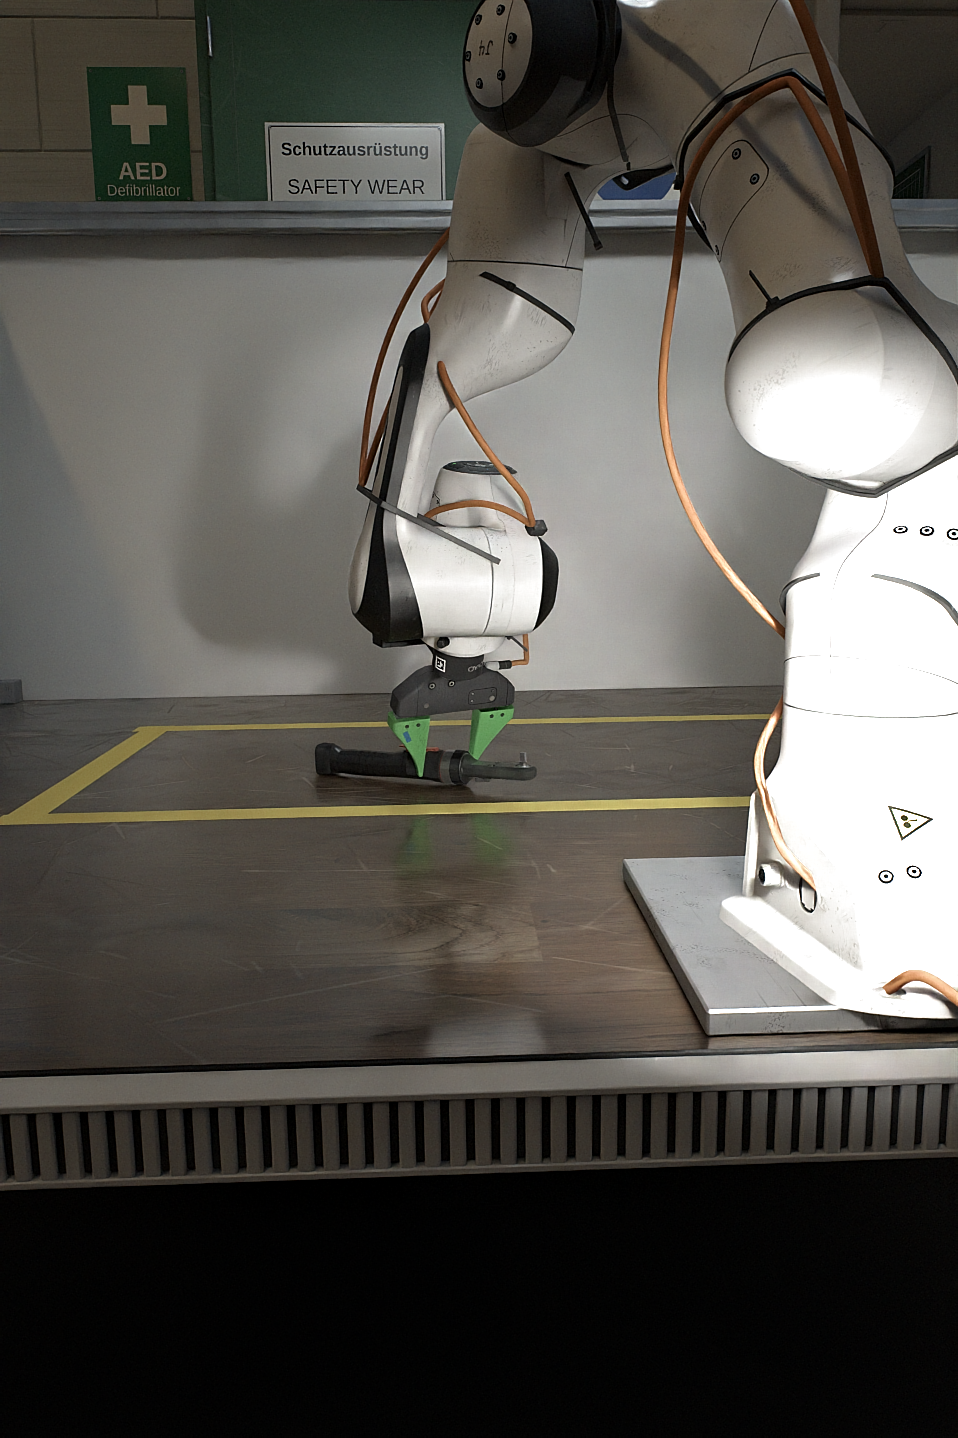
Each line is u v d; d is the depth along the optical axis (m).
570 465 1.785
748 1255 1.125
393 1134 0.536
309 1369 0.980
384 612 0.901
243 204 1.661
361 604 0.910
